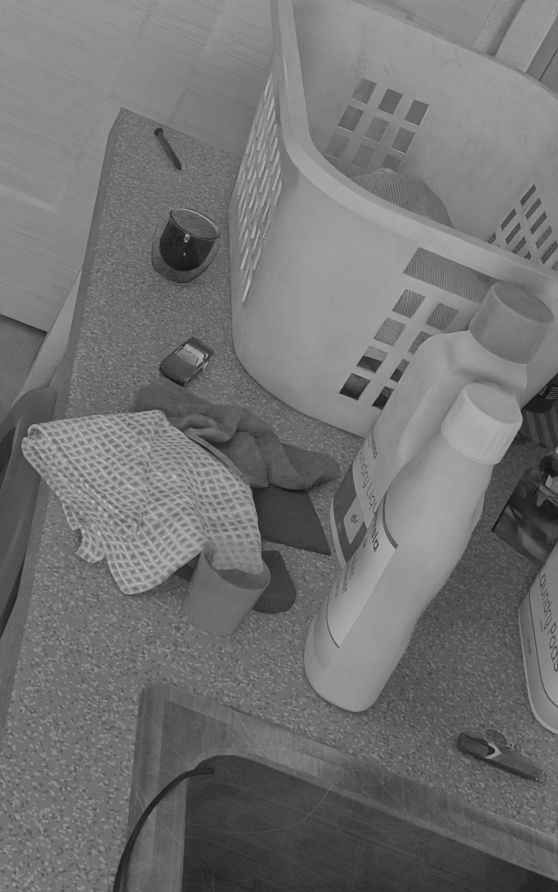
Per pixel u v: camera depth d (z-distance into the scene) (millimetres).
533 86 2172
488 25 3347
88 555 1438
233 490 1560
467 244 1658
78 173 3391
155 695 1344
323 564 1584
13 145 3369
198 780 1327
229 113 3355
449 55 2172
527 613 1624
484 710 1508
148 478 1544
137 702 1336
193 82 3336
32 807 1210
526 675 1570
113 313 1800
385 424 1601
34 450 1547
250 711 1381
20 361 3401
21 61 3308
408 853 1364
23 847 1179
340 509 1624
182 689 1364
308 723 1398
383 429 1601
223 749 1331
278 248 1754
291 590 1523
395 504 1398
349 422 1787
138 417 1600
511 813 1413
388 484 1553
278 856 1363
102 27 3287
